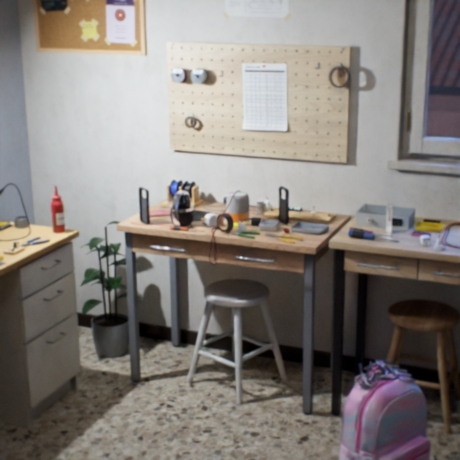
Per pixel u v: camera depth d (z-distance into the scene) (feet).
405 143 12.325
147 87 13.386
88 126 13.986
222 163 13.245
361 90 12.112
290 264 11.485
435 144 12.012
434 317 11.560
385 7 11.680
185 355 13.925
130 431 11.623
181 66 12.976
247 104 12.727
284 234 11.739
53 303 11.830
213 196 13.458
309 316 11.581
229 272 13.714
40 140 14.419
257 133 12.797
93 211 14.396
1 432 11.621
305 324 11.637
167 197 13.305
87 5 13.357
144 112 13.524
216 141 13.089
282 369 12.967
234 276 13.699
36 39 13.855
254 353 12.525
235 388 12.806
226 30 12.639
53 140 14.319
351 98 12.198
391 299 12.785
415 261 10.943
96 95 13.773
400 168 12.082
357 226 11.851
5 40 13.674
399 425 9.753
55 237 11.792
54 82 14.008
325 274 13.085
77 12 13.457
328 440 11.363
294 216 12.427
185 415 12.033
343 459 9.836
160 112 13.417
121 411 12.156
